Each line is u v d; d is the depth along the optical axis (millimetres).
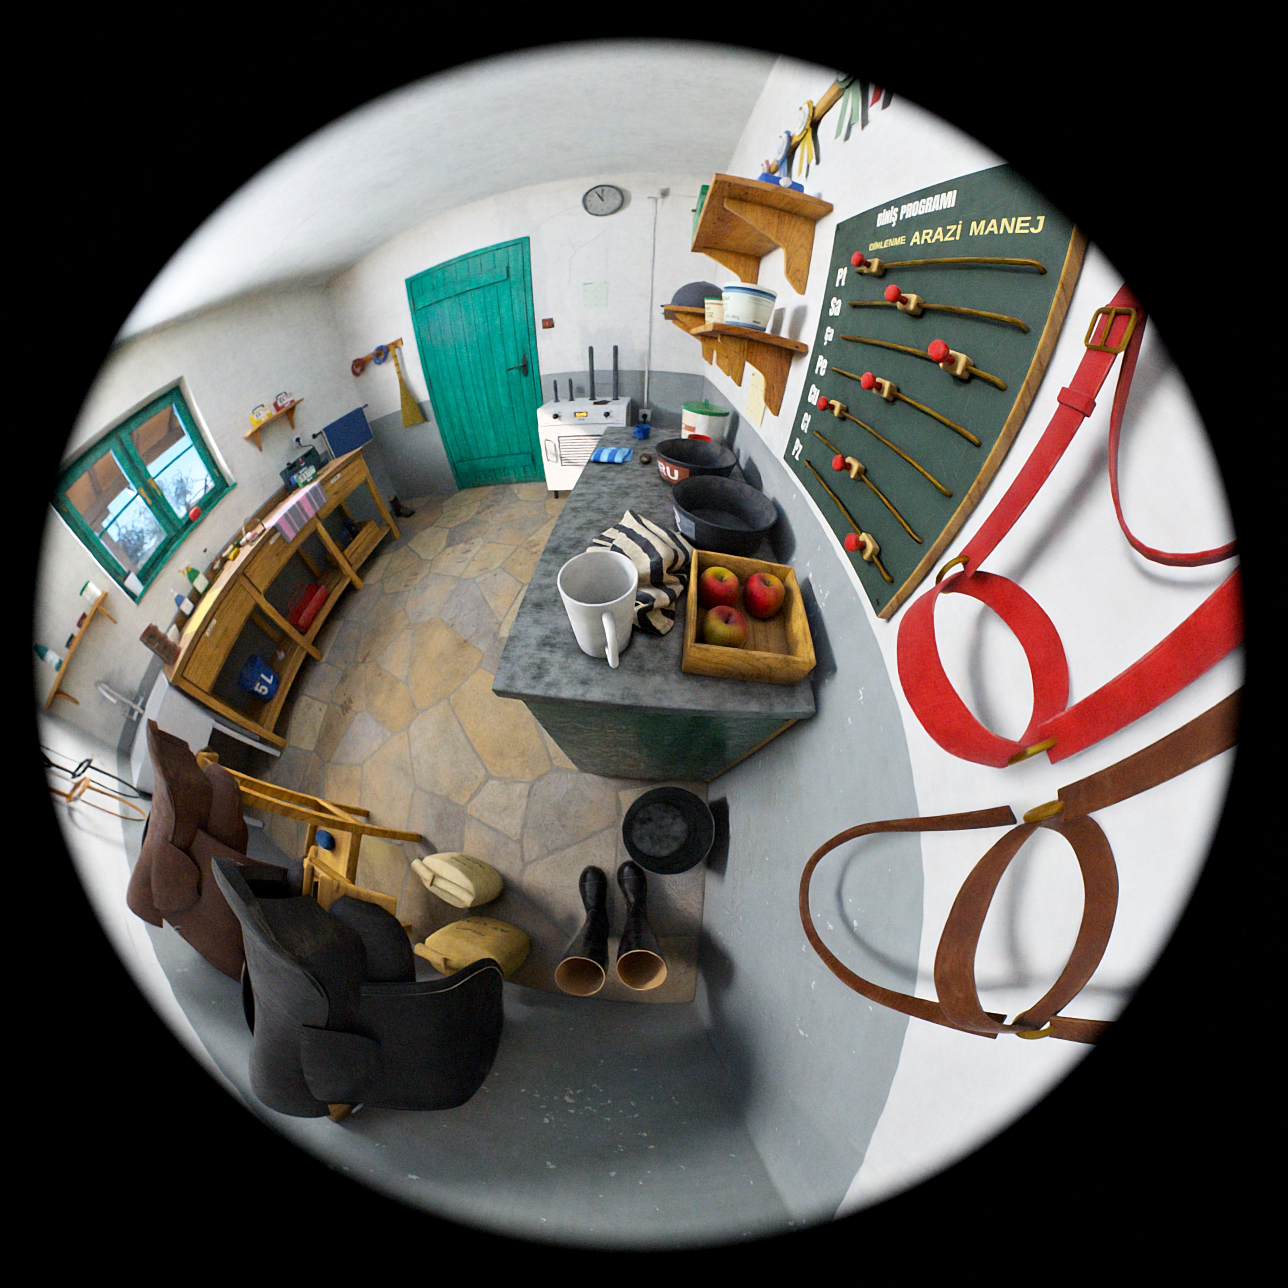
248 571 675
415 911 693
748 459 810
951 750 105
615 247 768
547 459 1803
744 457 848
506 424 1864
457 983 236
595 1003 565
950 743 106
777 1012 235
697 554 490
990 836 99
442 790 1004
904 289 89
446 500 2262
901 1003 60
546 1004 512
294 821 741
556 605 509
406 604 1554
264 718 876
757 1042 220
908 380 157
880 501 258
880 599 274
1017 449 78
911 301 86
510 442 2002
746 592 477
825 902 279
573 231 646
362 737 1077
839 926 230
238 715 633
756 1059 187
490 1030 238
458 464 2111
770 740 599
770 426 613
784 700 421
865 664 323
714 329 362
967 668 164
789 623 472
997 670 131
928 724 120
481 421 1815
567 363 1488
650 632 482
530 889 831
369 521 1688
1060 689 60
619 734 572
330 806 609
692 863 707
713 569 473
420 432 1799
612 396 1712
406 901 708
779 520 611
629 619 402
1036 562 88
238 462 544
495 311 1081
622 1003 580
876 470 254
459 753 1101
